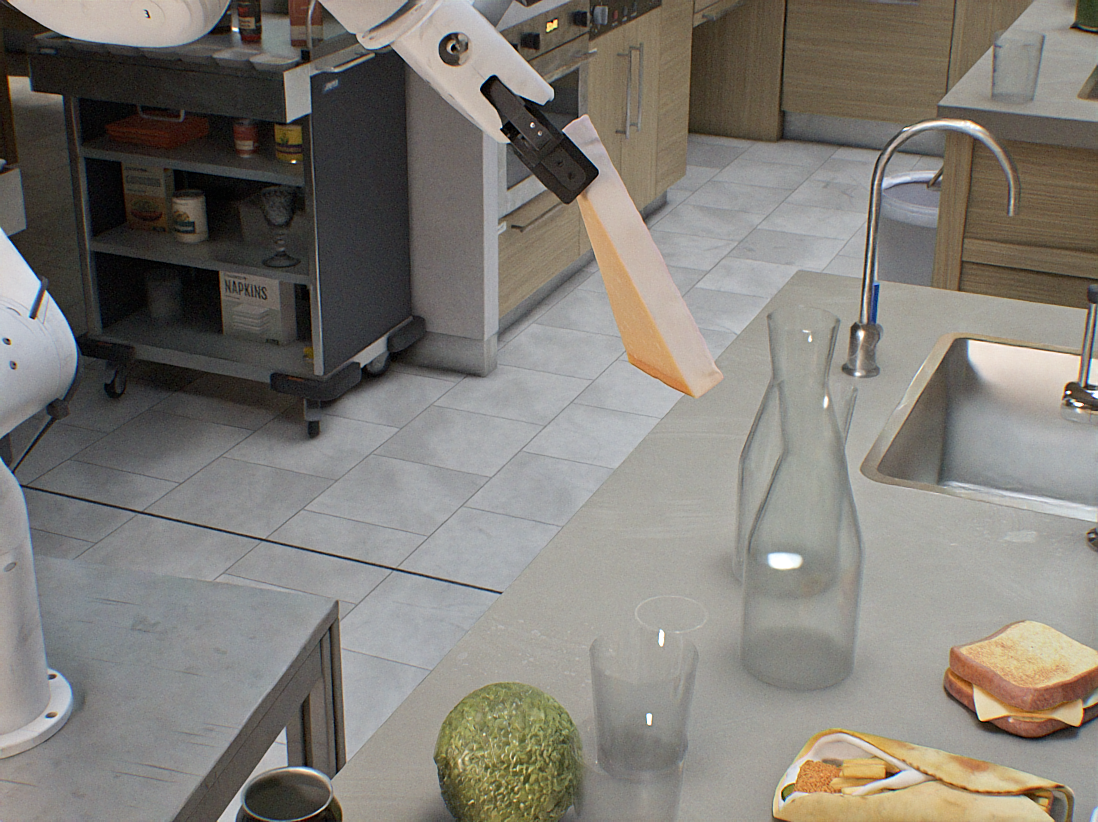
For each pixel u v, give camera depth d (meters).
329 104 3.720
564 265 4.750
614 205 1.162
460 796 1.164
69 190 5.750
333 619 1.480
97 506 3.648
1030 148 3.180
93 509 3.636
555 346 4.502
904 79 6.098
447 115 4.071
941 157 6.208
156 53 3.651
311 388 3.889
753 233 5.384
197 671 1.380
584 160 1.137
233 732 1.304
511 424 4.049
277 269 3.859
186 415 4.082
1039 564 1.584
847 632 1.472
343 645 3.150
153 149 3.924
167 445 3.929
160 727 1.309
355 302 3.977
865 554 1.599
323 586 3.346
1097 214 3.176
